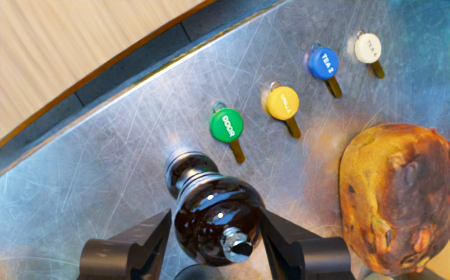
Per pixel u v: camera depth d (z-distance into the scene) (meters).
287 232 0.154
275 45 0.309
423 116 0.395
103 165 0.281
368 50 0.331
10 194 0.259
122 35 0.440
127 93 0.276
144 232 0.152
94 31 0.427
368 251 0.329
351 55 0.339
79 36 0.422
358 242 0.348
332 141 0.354
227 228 0.181
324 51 0.314
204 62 0.291
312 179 0.356
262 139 0.326
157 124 0.290
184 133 0.299
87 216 0.286
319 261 0.121
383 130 0.342
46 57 0.413
